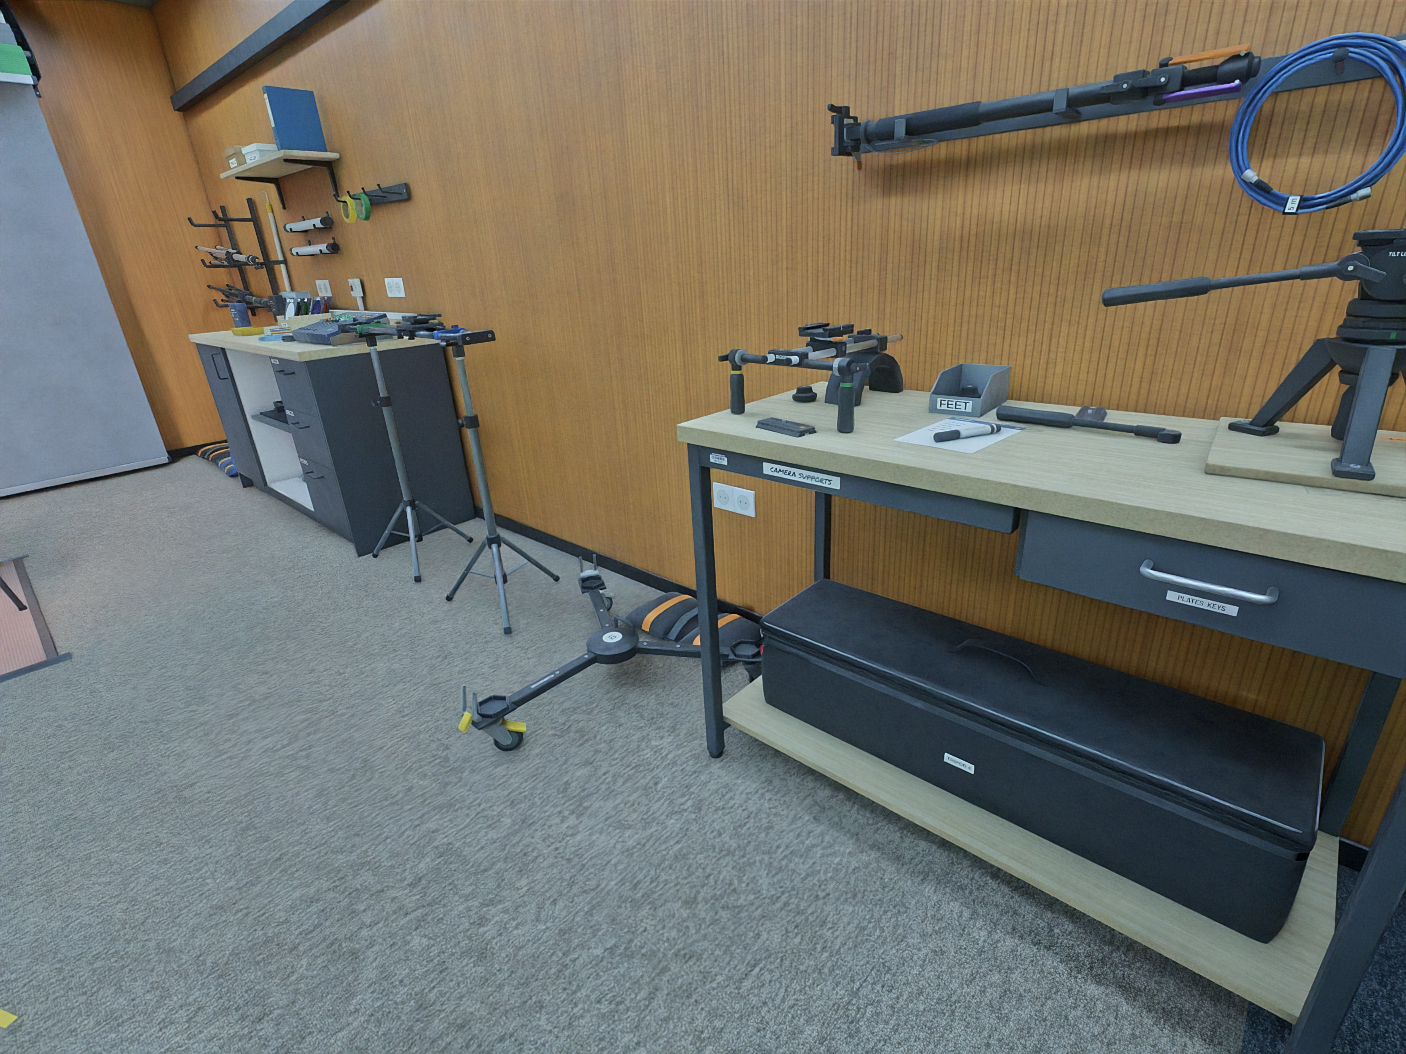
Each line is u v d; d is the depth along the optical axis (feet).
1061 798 4.025
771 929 4.156
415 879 4.619
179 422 15.732
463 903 4.428
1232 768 3.617
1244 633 2.758
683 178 6.217
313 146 10.317
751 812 5.026
